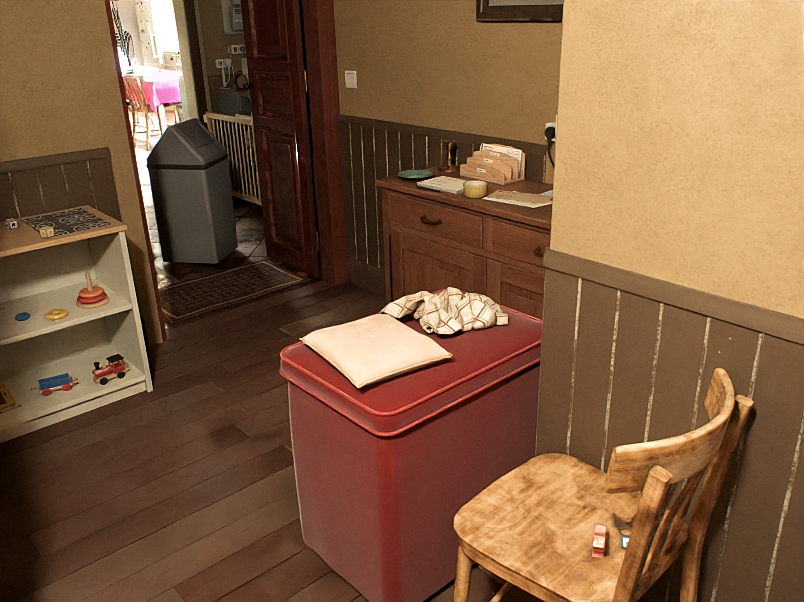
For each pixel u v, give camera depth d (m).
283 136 3.996
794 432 1.302
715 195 1.303
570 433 1.721
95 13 2.813
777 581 1.411
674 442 1.125
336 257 3.967
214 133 5.719
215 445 2.583
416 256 2.904
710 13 1.222
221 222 4.403
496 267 2.569
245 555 2.062
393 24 3.240
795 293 1.243
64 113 2.836
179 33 5.869
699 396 1.429
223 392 2.938
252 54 3.964
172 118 10.310
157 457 2.523
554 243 1.613
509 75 2.827
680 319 1.414
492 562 1.419
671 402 1.482
